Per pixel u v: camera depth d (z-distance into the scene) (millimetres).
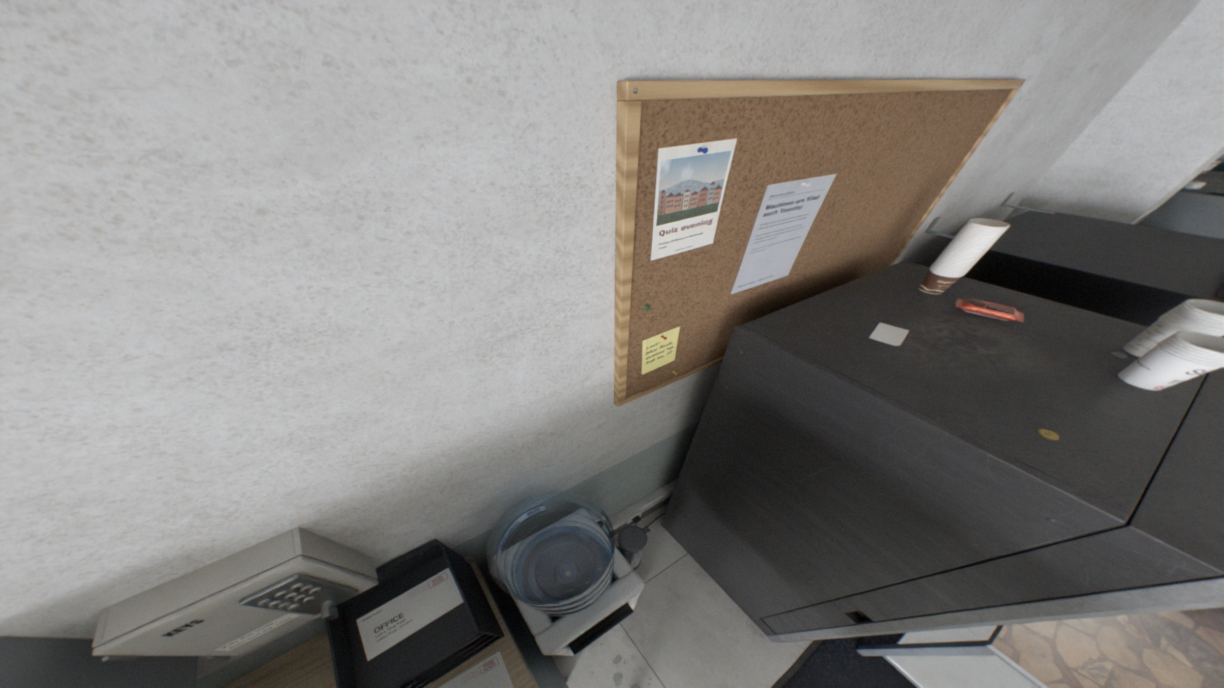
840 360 735
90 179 282
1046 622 1072
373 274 438
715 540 1565
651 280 693
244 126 305
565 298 629
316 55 299
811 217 837
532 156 441
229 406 455
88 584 523
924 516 695
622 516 1771
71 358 347
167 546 549
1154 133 1403
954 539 670
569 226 535
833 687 1529
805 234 875
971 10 670
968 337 800
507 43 357
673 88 454
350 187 370
